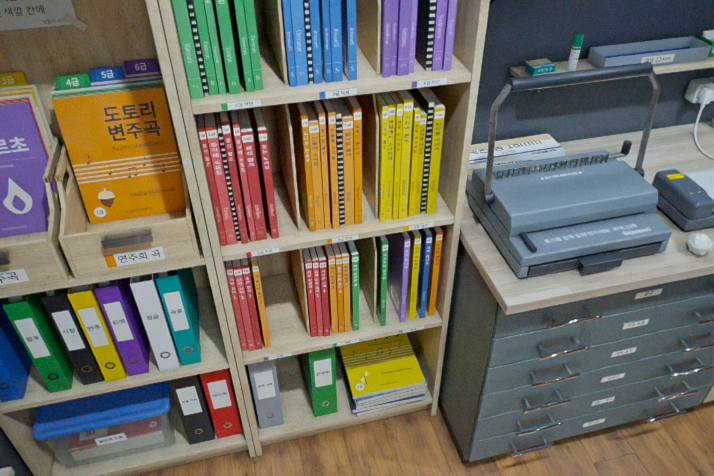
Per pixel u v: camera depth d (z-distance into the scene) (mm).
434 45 1178
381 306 1605
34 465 1609
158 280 1357
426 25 1164
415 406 1900
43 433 1589
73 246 1219
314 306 1553
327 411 1850
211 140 1188
